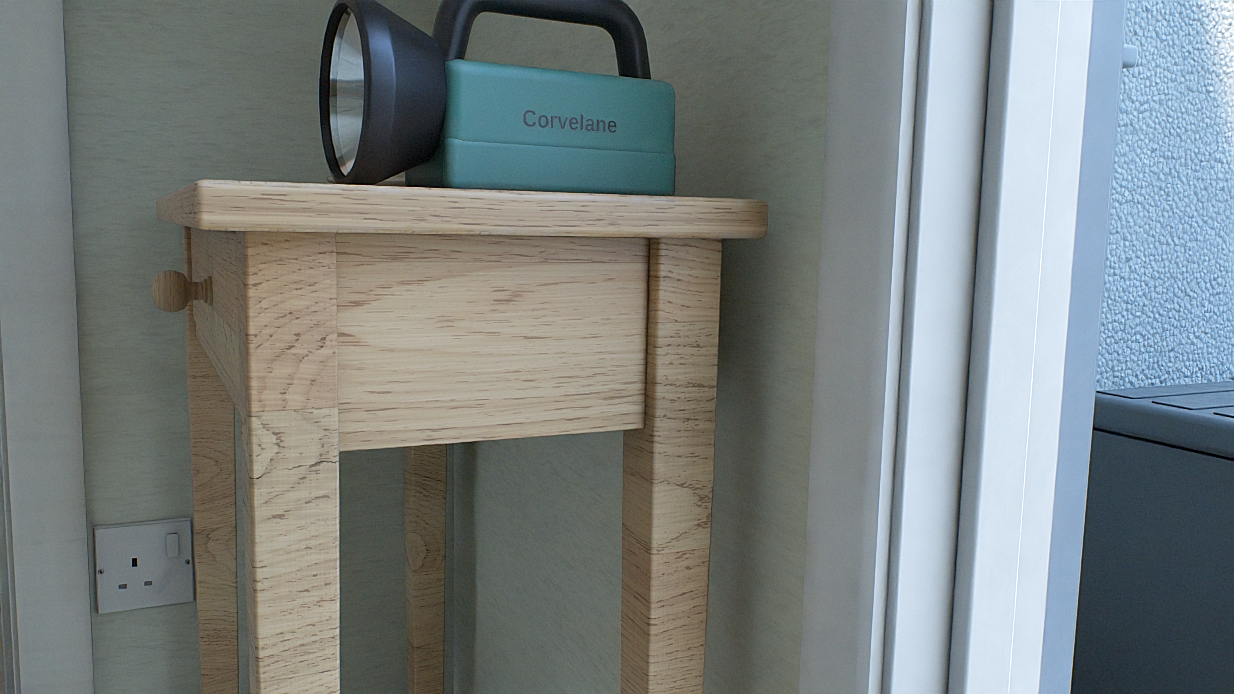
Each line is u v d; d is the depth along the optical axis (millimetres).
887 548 466
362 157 457
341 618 1070
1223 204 1607
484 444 1004
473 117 479
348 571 1067
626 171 523
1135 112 1495
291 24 976
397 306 465
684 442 530
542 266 494
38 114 880
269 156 982
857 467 467
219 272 607
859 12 452
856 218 461
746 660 581
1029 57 442
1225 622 1277
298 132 991
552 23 808
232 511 920
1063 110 471
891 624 467
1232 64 1575
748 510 574
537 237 491
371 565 1077
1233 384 1549
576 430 513
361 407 464
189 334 885
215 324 651
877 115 446
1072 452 503
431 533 1005
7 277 889
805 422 522
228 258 549
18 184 884
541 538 871
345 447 463
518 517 921
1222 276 1628
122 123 924
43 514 923
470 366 484
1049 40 446
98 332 937
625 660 564
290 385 439
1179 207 1563
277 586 448
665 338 517
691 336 523
